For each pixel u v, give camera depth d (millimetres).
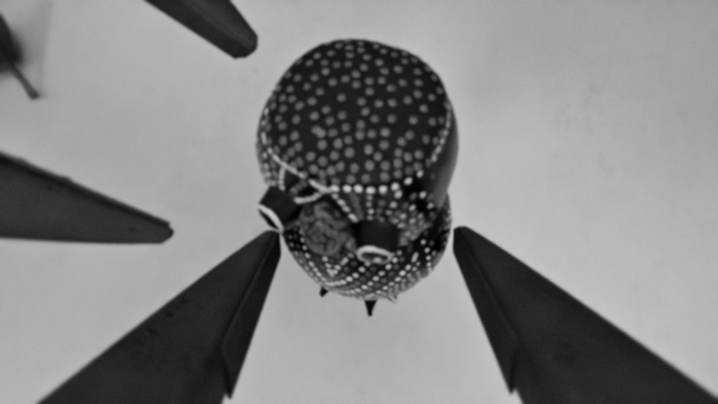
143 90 425
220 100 418
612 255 351
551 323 107
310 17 447
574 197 369
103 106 421
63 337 348
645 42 418
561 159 381
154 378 92
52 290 362
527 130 392
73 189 101
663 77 404
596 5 436
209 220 376
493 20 435
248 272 137
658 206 363
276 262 163
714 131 383
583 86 405
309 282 354
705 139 381
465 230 165
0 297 362
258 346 339
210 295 124
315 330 341
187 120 412
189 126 409
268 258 150
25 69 441
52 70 439
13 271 369
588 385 86
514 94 405
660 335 329
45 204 97
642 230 356
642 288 341
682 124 387
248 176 389
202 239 371
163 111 416
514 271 133
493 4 442
